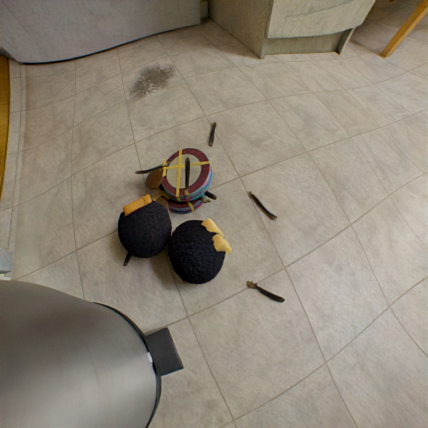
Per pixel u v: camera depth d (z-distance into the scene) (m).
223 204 0.467
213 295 0.395
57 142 0.549
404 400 0.317
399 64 0.784
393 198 0.488
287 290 0.399
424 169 0.536
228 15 0.759
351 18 0.674
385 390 0.319
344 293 0.393
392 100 0.679
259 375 0.336
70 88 0.669
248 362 0.346
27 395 0.104
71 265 0.404
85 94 0.645
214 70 0.671
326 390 0.318
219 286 0.401
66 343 0.140
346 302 0.385
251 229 0.446
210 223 0.357
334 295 0.392
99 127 0.564
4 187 0.482
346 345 0.350
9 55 0.727
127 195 0.472
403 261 0.417
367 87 0.708
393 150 0.565
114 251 0.421
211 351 0.354
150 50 0.760
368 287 0.395
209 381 0.331
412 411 0.313
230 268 0.415
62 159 0.520
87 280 0.394
